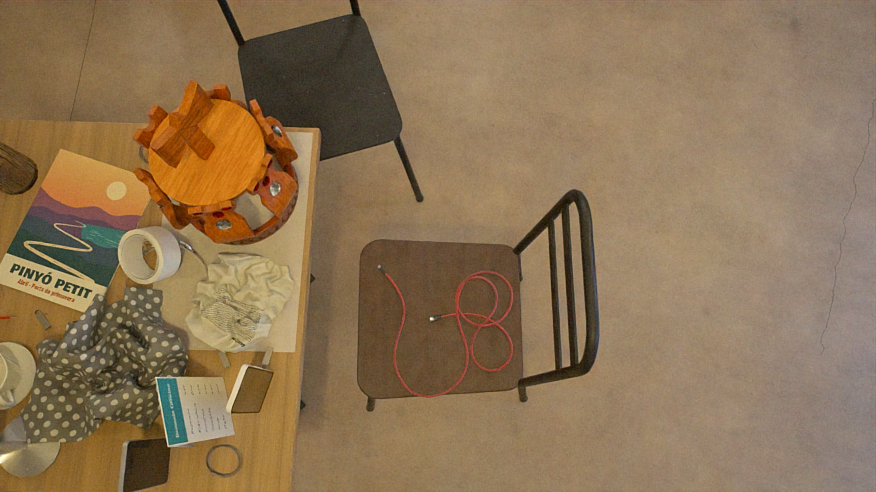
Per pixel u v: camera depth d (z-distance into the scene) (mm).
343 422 1844
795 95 2114
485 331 1462
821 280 1959
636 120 2087
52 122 1268
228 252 1204
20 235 1205
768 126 2085
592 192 2024
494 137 2068
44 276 1186
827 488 1810
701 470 1819
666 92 2113
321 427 1840
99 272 1189
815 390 1877
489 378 1436
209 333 1149
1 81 2104
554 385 1874
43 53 2131
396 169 2038
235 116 1061
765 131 2081
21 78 2107
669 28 2172
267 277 1178
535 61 2138
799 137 2076
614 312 1929
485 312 1473
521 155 2053
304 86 1612
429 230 1989
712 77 2128
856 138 2077
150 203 1228
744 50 2154
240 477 1106
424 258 1504
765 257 1976
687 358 1897
